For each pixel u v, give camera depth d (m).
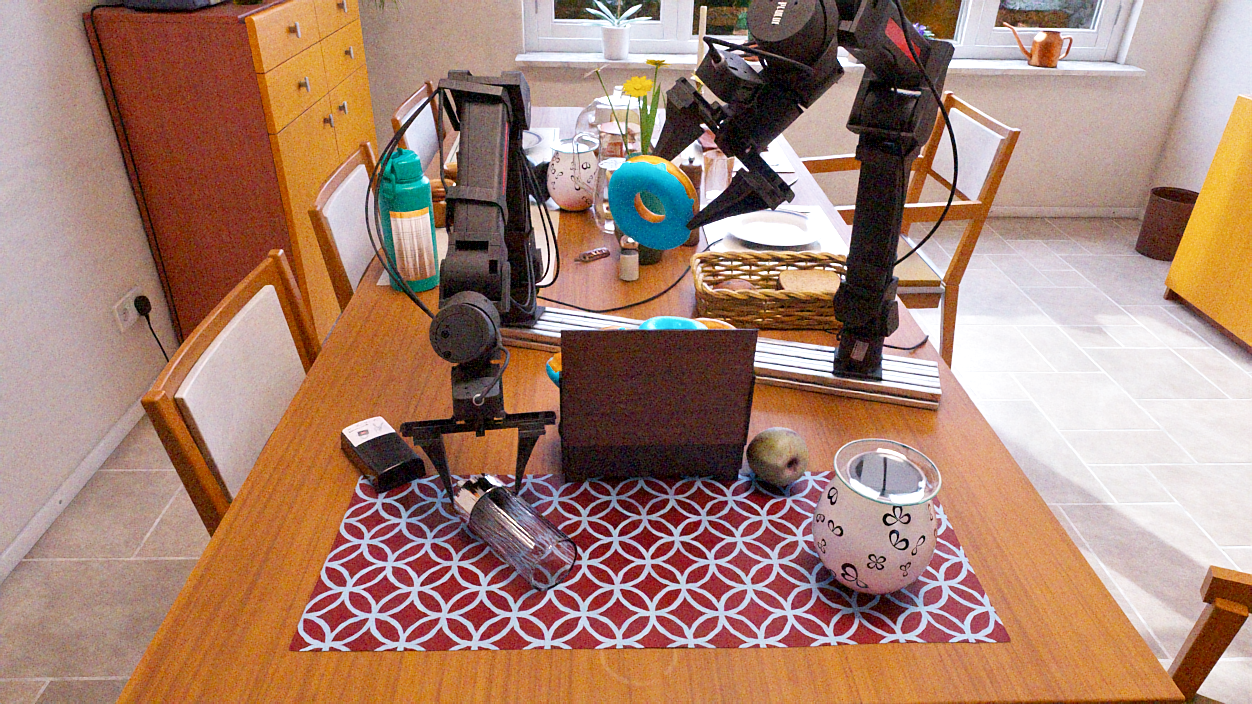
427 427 0.884
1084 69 3.542
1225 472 2.277
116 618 1.747
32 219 1.937
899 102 0.952
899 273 2.276
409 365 1.228
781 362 1.201
